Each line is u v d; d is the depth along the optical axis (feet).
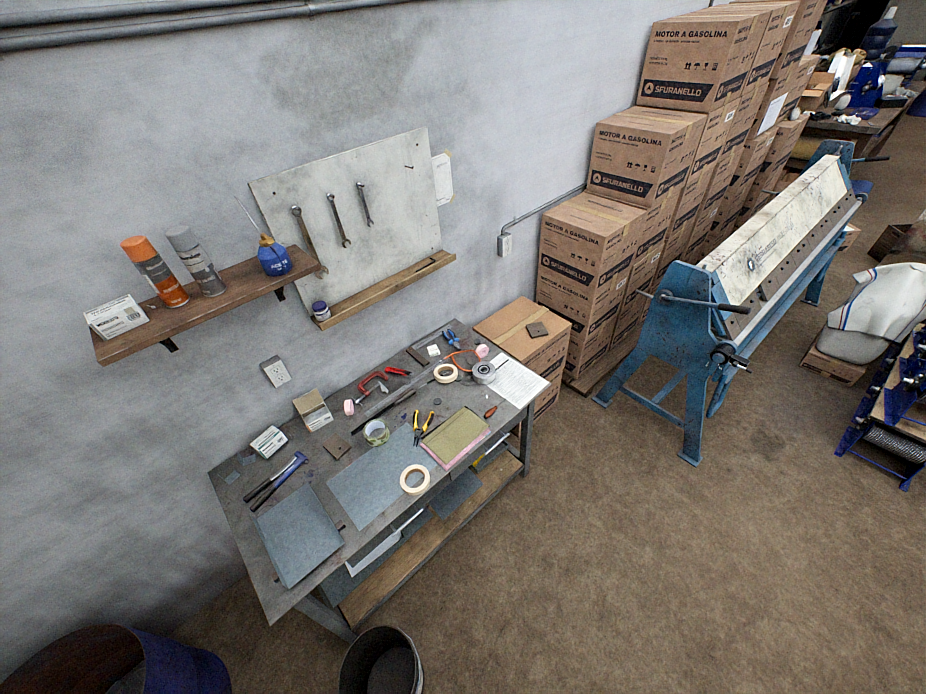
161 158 3.397
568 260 7.344
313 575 4.162
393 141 4.641
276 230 4.235
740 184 9.768
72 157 3.050
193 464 5.068
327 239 4.682
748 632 5.727
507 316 7.564
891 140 18.599
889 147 18.028
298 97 3.858
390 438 5.338
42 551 4.347
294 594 4.046
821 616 5.802
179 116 3.344
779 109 9.272
